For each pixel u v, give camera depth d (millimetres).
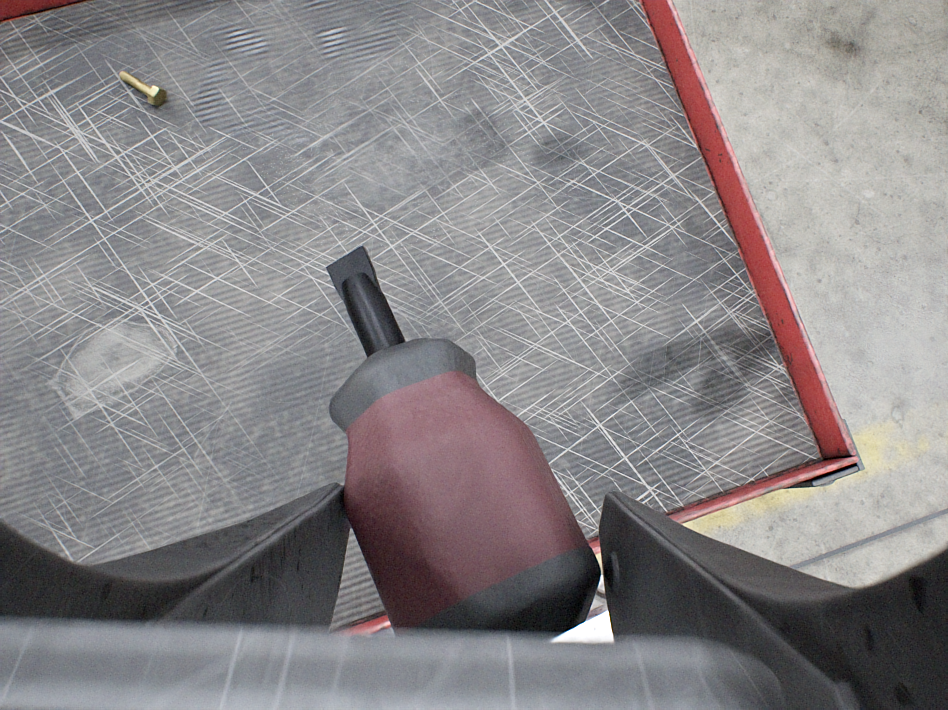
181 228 497
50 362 477
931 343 1436
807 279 1442
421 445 132
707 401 500
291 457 476
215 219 500
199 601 76
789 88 1508
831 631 61
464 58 531
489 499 130
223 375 482
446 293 501
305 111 517
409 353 142
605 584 143
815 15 1540
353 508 139
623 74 537
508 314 501
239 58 520
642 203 521
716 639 84
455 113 523
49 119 504
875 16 1549
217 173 505
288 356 487
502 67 532
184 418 476
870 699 56
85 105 507
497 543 127
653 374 501
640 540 117
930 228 1476
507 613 123
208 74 517
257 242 499
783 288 483
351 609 463
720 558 95
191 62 517
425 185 513
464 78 528
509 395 492
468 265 505
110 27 518
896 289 1450
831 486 1376
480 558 125
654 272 513
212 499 469
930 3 1563
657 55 541
